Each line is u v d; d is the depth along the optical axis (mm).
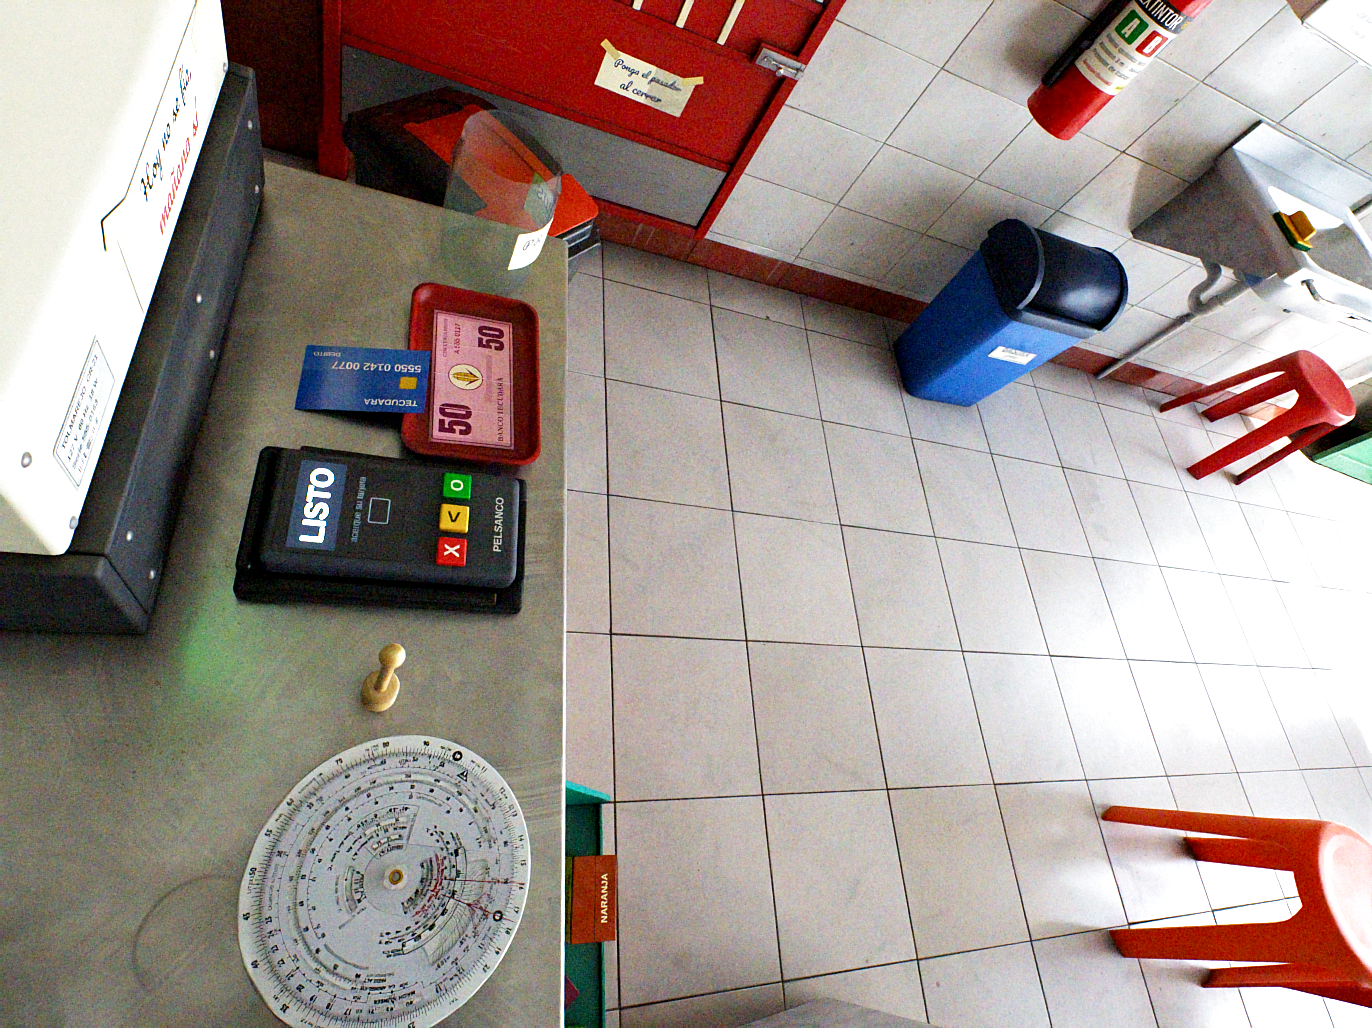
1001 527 2155
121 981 340
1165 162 1877
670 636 1557
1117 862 1789
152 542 390
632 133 1613
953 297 2065
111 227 314
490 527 470
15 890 339
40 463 279
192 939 357
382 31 1385
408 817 413
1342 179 1948
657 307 1963
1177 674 2196
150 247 365
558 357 602
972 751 1753
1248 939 1474
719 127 1619
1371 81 1700
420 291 558
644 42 1436
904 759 1664
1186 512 2608
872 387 2189
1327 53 1629
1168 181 1934
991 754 1773
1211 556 2556
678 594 1607
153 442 370
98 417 328
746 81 1525
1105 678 2058
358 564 428
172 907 359
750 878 1402
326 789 402
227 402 475
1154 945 1616
